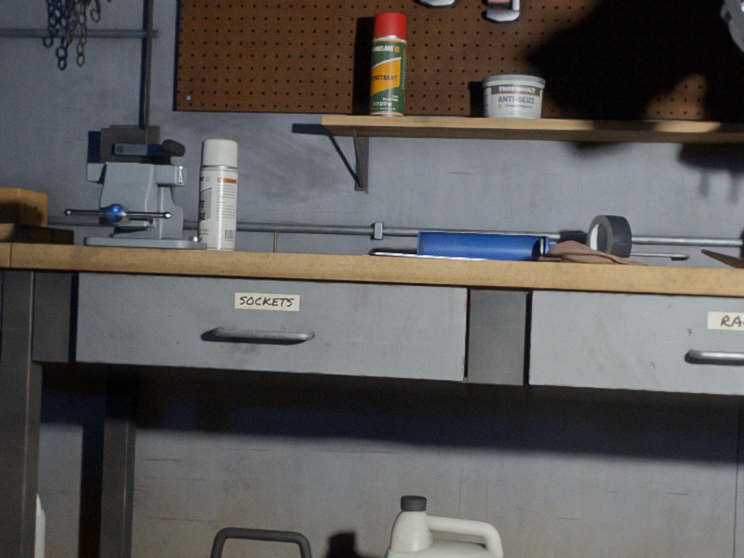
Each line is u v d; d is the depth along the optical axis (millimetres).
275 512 2283
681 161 2174
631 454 2186
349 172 2264
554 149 2208
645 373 1608
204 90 2280
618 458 2189
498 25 2198
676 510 2173
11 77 2364
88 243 1707
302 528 2275
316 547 2271
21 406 1757
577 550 2199
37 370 1786
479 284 1630
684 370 1601
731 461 2160
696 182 2170
